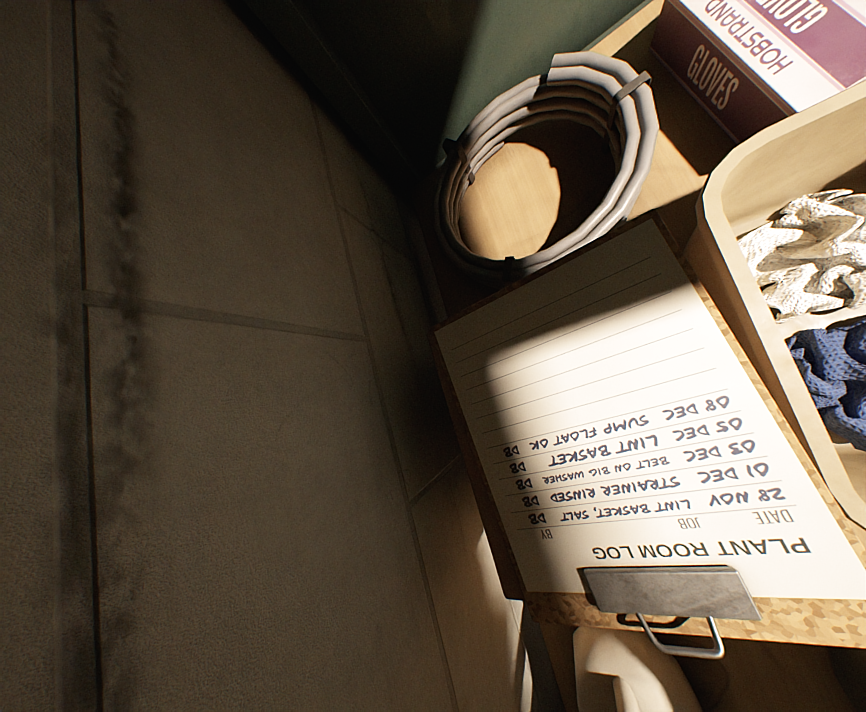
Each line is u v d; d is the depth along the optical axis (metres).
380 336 0.319
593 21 0.385
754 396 0.163
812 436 0.191
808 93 0.243
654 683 0.277
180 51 0.200
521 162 0.433
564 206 0.400
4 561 0.084
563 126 0.403
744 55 0.264
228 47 0.247
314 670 0.149
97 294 0.121
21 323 0.100
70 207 0.122
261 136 0.248
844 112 0.192
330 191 0.324
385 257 0.403
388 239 0.435
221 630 0.121
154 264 0.143
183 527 0.121
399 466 0.272
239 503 0.143
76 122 0.133
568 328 0.214
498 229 0.450
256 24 0.299
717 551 0.169
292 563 0.156
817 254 0.252
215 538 0.130
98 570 0.098
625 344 0.195
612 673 0.296
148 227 0.146
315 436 0.197
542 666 0.434
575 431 0.210
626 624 0.193
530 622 0.448
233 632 0.125
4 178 0.108
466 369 0.258
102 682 0.092
